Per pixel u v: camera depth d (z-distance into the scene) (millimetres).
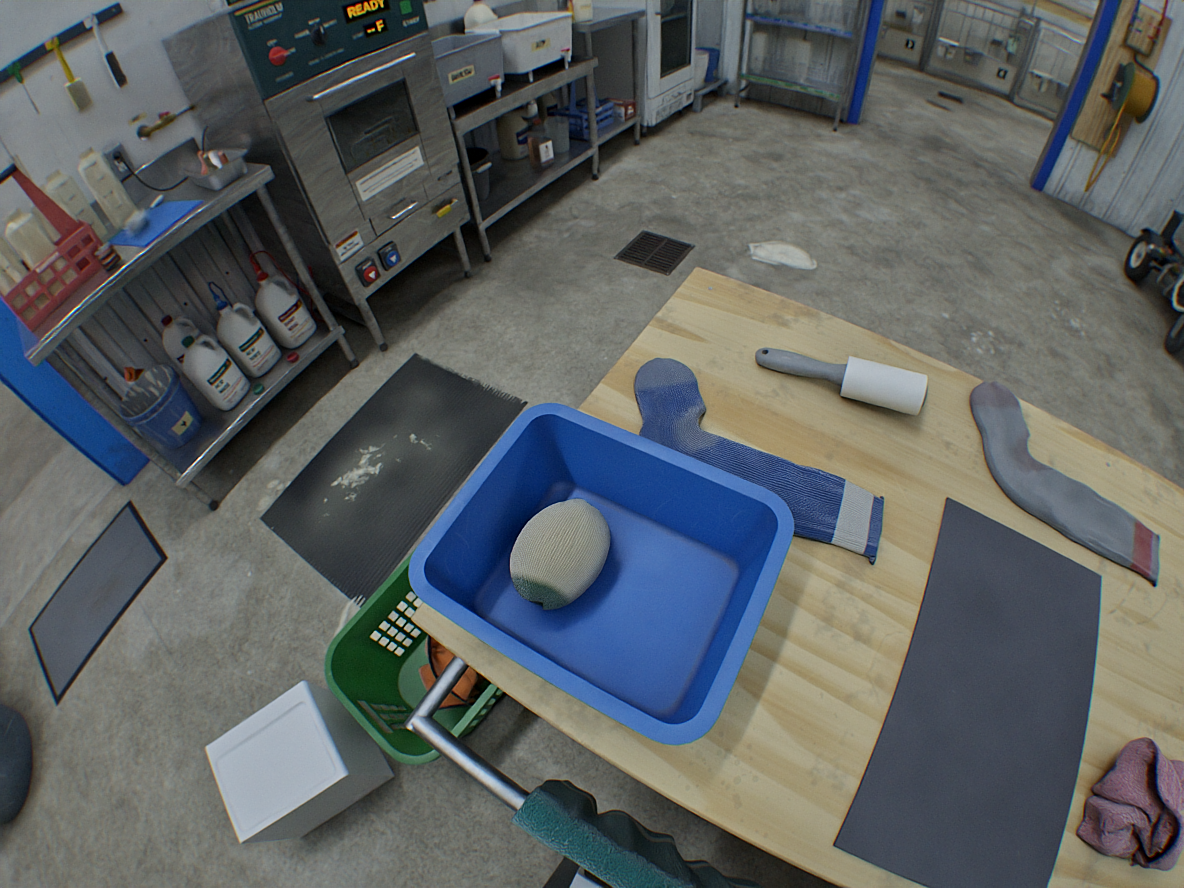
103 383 1417
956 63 4409
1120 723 331
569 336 1975
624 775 1086
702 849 969
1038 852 282
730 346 661
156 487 1671
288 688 1225
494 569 492
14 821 847
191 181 1309
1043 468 503
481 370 1896
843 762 367
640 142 3114
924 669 401
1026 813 306
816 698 403
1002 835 300
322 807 938
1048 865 272
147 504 1624
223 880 893
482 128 2664
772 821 346
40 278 873
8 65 688
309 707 969
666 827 1007
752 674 422
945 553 466
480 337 2009
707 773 375
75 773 1003
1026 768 330
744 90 3523
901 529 491
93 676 1207
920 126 3428
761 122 3326
